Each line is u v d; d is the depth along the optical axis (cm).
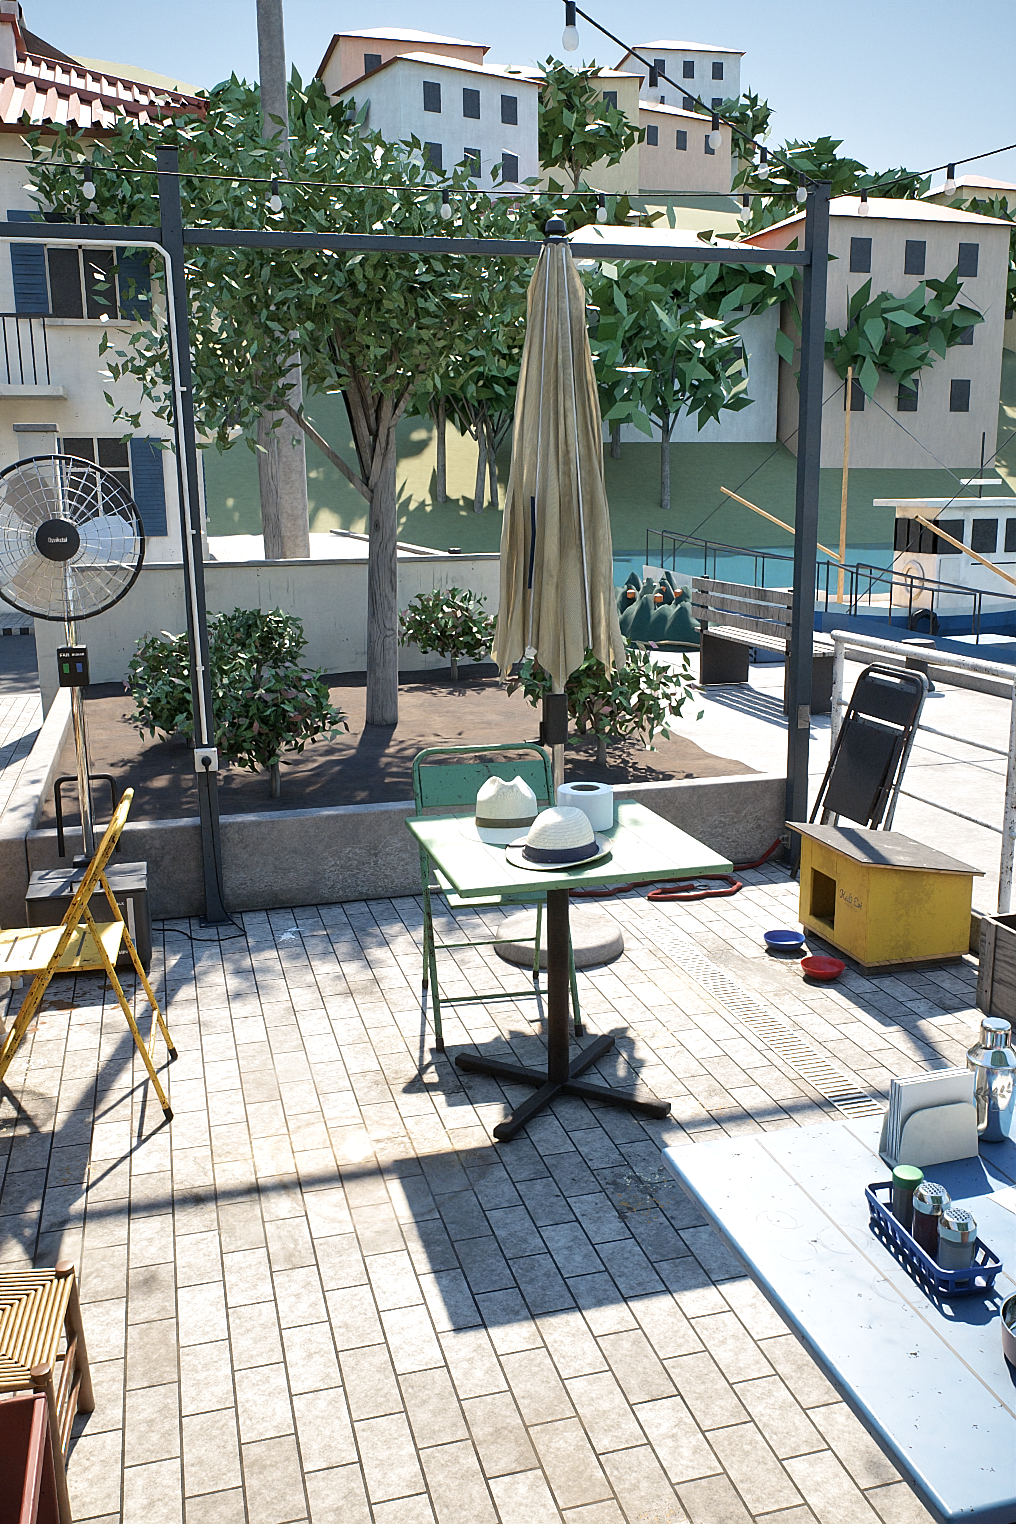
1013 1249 157.2
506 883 303.6
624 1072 368.4
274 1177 314.9
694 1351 250.0
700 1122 339.1
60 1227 294.8
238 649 811.7
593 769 617.0
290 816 508.9
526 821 341.8
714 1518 209.7
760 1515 210.2
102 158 1611.9
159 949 471.6
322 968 450.9
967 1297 148.1
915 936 437.2
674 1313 261.4
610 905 513.8
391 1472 220.4
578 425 420.9
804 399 521.3
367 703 757.7
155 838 495.7
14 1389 201.7
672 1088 358.3
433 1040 391.3
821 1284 150.8
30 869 485.7
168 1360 249.4
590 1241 286.6
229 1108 350.2
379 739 705.8
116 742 696.6
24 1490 122.1
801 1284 150.9
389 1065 374.9
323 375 687.3
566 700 447.8
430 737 718.9
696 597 1057.0
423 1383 242.1
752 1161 178.3
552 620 424.2
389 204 624.9
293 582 933.3
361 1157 323.6
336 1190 308.8
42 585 432.1
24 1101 355.8
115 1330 258.5
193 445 460.5
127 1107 351.6
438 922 496.6
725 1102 349.8
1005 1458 123.7
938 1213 153.6
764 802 563.0
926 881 433.9
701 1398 237.1
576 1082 353.9
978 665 455.3
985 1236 159.9
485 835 340.3
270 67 974.2
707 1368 245.1
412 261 666.2
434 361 652.8
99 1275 276.7
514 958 452.8
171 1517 211.4
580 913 481.1
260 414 745.6
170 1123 342.4
